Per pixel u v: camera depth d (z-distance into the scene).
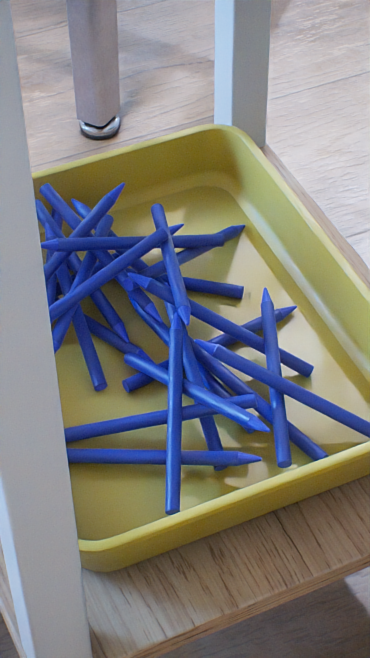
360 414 0.726
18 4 1.287
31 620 0.574
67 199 0.838
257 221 0.839
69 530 0.540
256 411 0.717
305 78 1.194
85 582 0.657
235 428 0.721
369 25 1.253
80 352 0.762
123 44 1.236
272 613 0.803
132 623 0.640
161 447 0.712
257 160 0.830
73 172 0.828
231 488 0.692
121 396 0.738
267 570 0.661
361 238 1.041
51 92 1.184
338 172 1.099
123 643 0.633
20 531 0.525
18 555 0.537
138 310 0.762
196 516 0.637
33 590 0.558
